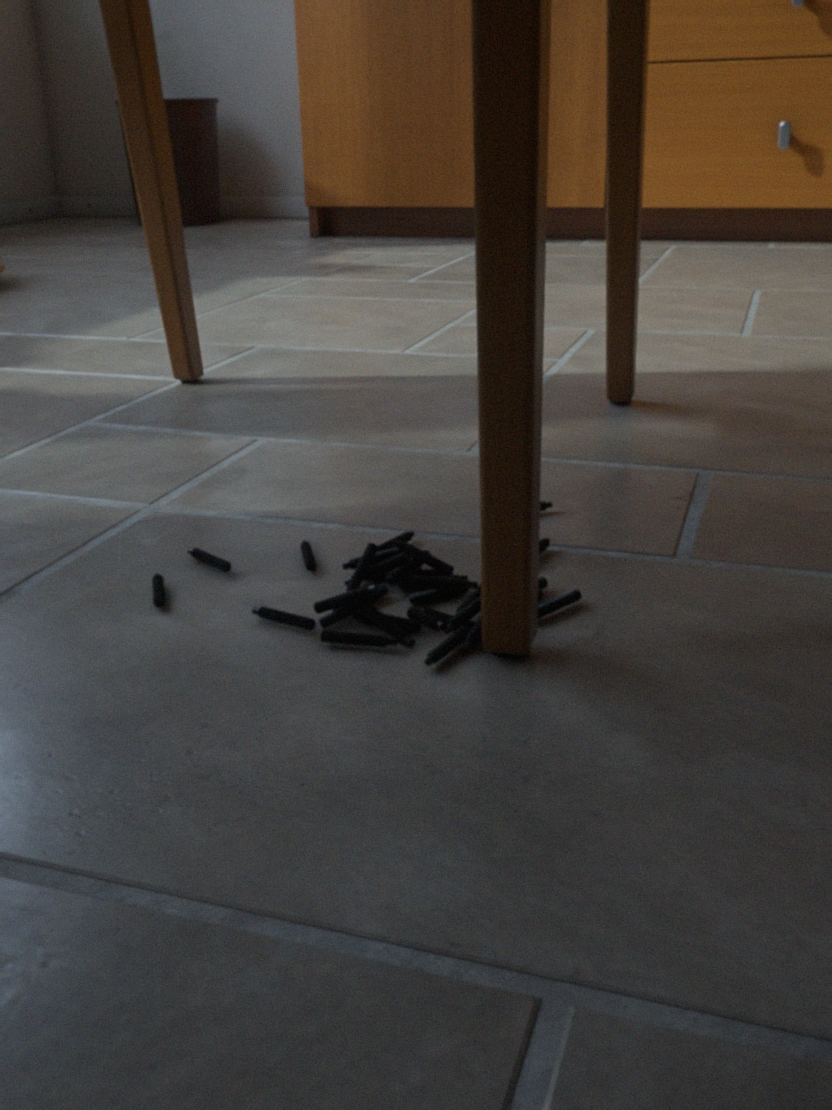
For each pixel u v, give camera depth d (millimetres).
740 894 340
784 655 487
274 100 2569
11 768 416
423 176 2076
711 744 420
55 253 2051
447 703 454
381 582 573
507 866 355
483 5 394
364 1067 281
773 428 830
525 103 401
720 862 354
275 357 1118
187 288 977
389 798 392
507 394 442
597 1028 292
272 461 780
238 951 322
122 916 337
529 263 422
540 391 455
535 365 439
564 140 1971
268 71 2548
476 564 593
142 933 330
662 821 376
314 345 1171
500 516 462
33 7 2675
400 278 1633
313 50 2055
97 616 542
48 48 2702
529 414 443
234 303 1454
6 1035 294
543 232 432
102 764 417
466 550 612
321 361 1095
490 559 470
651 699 453
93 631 526
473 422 866
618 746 420
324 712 449
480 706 451
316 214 2190
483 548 470
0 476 761
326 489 718
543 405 911
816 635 504
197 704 458
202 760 418
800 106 1832
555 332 1208
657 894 341
